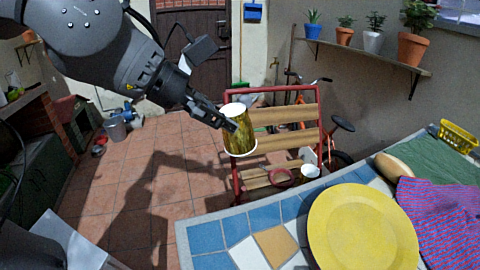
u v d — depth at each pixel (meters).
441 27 0.434
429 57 0.556
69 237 0.347
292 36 1.608
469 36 0.333
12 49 0.808
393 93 0.829
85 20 0.124
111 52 0.176
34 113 0.904
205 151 1.601
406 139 0.483
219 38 1.974
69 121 1.252
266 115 0.652
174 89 0.253
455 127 0.449
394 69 0.783
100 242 0.795
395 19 0.666
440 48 0.484
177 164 1.447
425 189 0.278
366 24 0.865
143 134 1.830
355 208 0.268
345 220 0.251
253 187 0.701
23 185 0.616
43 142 0.930
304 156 1.230
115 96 1.870
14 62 0.859
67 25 0.113
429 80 0.591
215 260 0.221
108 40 0.154
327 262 0.188
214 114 0.270
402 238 0.195
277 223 0.274
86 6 0.119
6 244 0.147
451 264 0.134
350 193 0.289
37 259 0.204
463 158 0.359
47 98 0.965
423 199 0.265
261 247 0.239
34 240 0.229
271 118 0.658
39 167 0.800
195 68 2.084
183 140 1.742
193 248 0.235
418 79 0.651
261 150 0.665
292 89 0.673
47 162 0.899
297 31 1.560
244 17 1.870
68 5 0.105
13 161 0.693
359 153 1.175
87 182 1.188
